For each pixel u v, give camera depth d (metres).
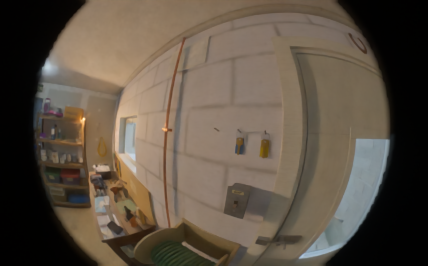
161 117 0.592
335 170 0.163
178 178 0.483
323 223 0.124
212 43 0.444
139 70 0.932
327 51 0.165
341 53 0.119
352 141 0.131
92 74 0.724
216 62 0.420
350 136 0.139
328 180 0.172
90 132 1.266
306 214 0.185
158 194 0.582
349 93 0.138
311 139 0.227
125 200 0.799
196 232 0.388
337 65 0.154
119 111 1.371
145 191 0.654
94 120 1.342
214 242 0.329
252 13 0.315
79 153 0.998
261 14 0.304
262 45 0.314
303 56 0.234
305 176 0.223
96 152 1.367
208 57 0.447
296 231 0.181
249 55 0.343
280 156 0.260
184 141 0.475
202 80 0.451
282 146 0.260
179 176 0.480
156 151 0.599
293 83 0.248
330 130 0.191
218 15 0.367
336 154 0.170
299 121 0.238
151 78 0.749
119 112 1.362
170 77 0.590
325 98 0.202
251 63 0.338
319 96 0.214
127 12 0.224
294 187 0.233
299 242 0.149
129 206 0.734
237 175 0.337
